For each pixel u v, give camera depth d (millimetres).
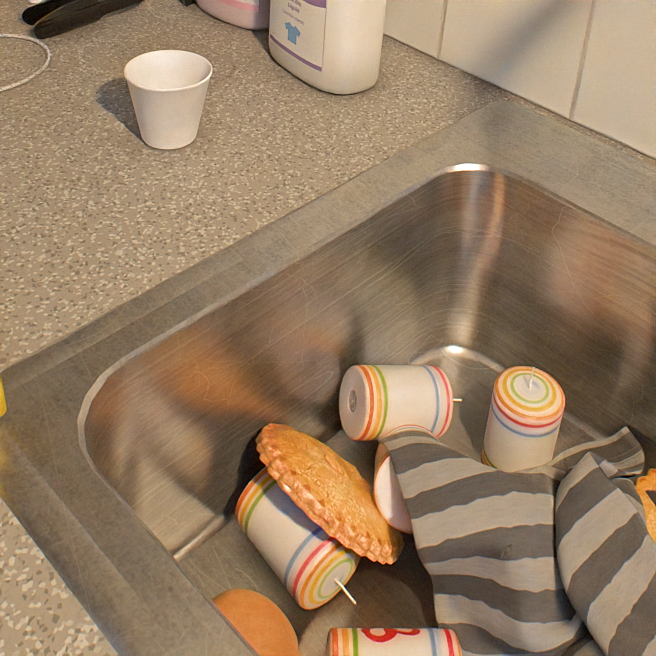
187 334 518
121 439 497
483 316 734
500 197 700
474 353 743
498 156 710
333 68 770
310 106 762
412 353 727
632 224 642
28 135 683
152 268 558
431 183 678
